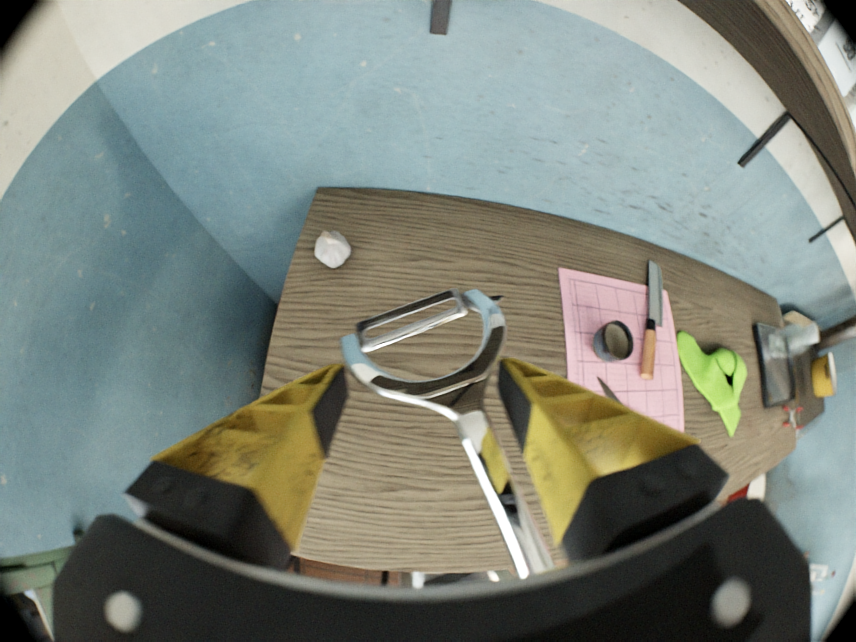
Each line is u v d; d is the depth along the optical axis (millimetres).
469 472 357
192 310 607
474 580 772
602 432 56
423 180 481
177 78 213
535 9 175
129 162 295
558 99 290
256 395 1001
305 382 90
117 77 149
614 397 401
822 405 495
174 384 537
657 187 388
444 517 333
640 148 325
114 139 234
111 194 277
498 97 307
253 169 438
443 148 407
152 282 446
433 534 323
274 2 158
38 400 141
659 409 403
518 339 426
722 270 561
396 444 362
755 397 433
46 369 167
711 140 249
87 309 267
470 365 94
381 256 452
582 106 290
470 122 354
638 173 374
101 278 296
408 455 359
